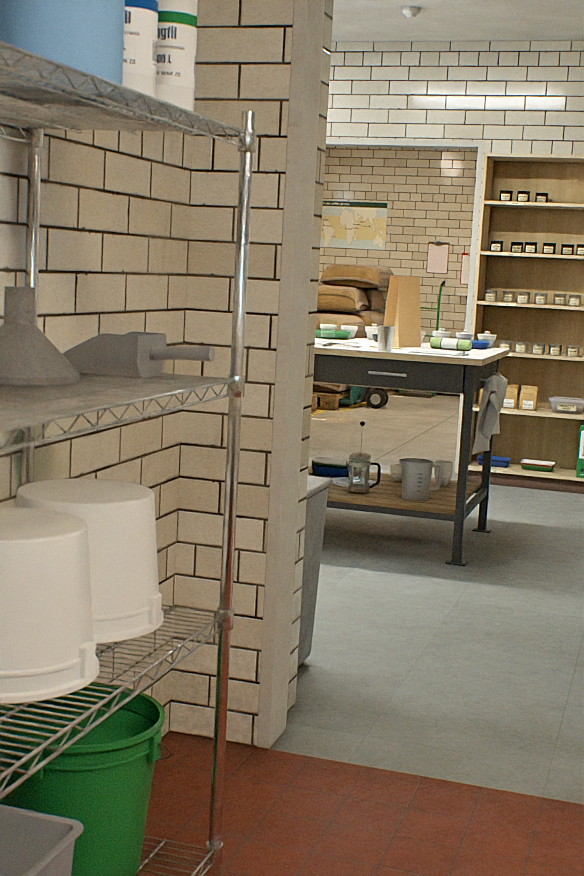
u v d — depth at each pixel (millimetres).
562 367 7484
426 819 2825
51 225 2403
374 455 8372
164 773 3004
